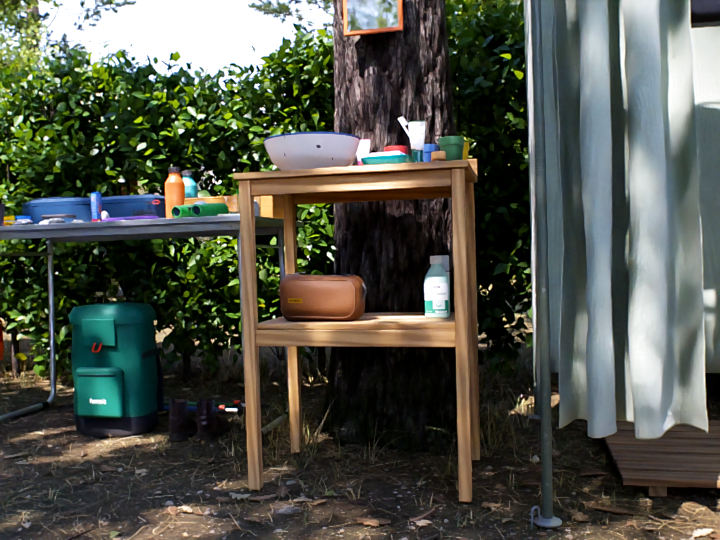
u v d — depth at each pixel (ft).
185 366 10.809
